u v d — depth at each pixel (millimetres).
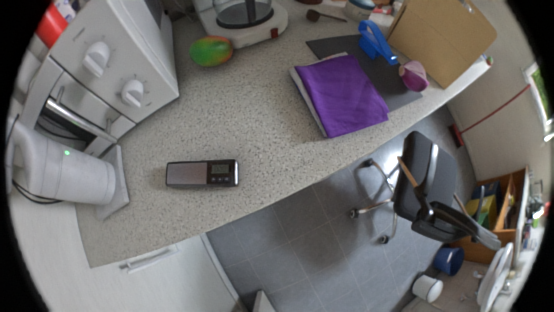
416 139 702
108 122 197
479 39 119
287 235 1076
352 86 279
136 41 134
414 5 196
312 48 317
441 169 662
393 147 1228
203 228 237
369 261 1019
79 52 75
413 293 882
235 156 264
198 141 269
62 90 81
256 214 1108
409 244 1035
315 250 1051
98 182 188
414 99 294
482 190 434
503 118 585
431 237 521
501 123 630
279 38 329
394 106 287
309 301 952
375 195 1138
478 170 1100
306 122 278
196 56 241
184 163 241
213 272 887
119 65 143
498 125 680
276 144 269
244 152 265
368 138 273
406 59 332
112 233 222
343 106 272
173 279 531
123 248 217
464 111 1133
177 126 276
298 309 934
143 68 177
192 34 341
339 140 271
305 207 1121
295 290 977
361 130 276
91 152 221
